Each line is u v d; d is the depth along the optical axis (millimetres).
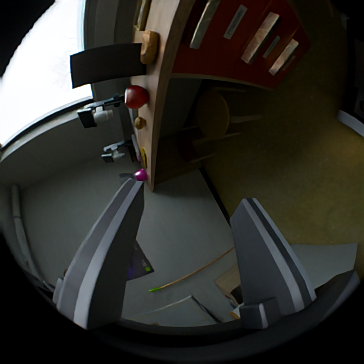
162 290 793
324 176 476
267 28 180
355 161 280
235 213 63
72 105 635
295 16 130
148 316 511
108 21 251
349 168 319
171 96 1070
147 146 579
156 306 645
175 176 1453
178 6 103
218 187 1494
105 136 1042
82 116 461
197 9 128
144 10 173
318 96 399
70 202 874
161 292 775
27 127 357
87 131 844
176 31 152
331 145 410
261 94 711
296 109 546
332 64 239
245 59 290
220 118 656
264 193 928
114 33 335
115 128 976
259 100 741
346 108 214
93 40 314
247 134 930
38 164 603
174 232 1178
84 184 1037
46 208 664
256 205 55
